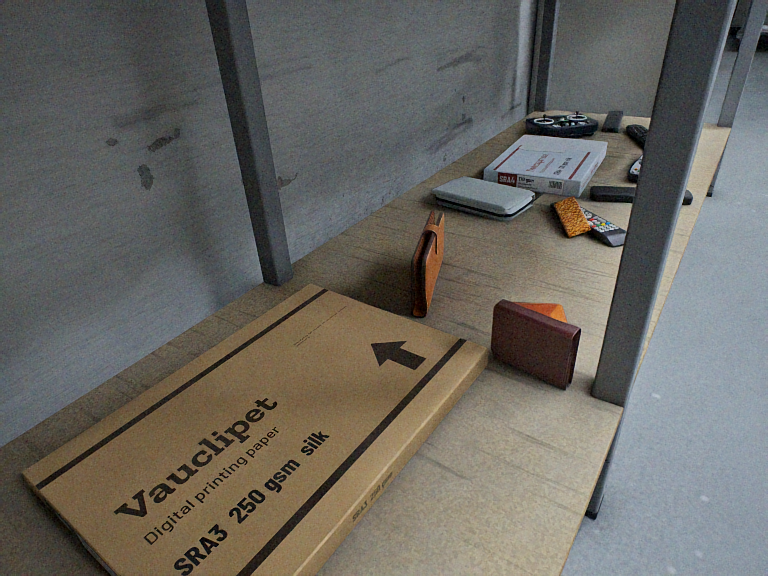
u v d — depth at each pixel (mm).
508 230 1037
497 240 1002
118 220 751
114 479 529
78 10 638
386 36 1160
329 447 549
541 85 1787
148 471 536
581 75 1843
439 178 1313
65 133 662
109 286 766
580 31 1780
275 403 610
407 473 552
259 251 882
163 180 795
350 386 628
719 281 1235
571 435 583
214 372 665
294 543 459
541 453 564
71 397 762
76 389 765
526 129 1603
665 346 1043
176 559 452
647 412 896
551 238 997
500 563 464
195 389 639
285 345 705
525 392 646
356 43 1082
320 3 969
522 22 1758
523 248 968
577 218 1004
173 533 474
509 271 899
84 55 657
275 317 764
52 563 488
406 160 1368
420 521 503
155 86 745
